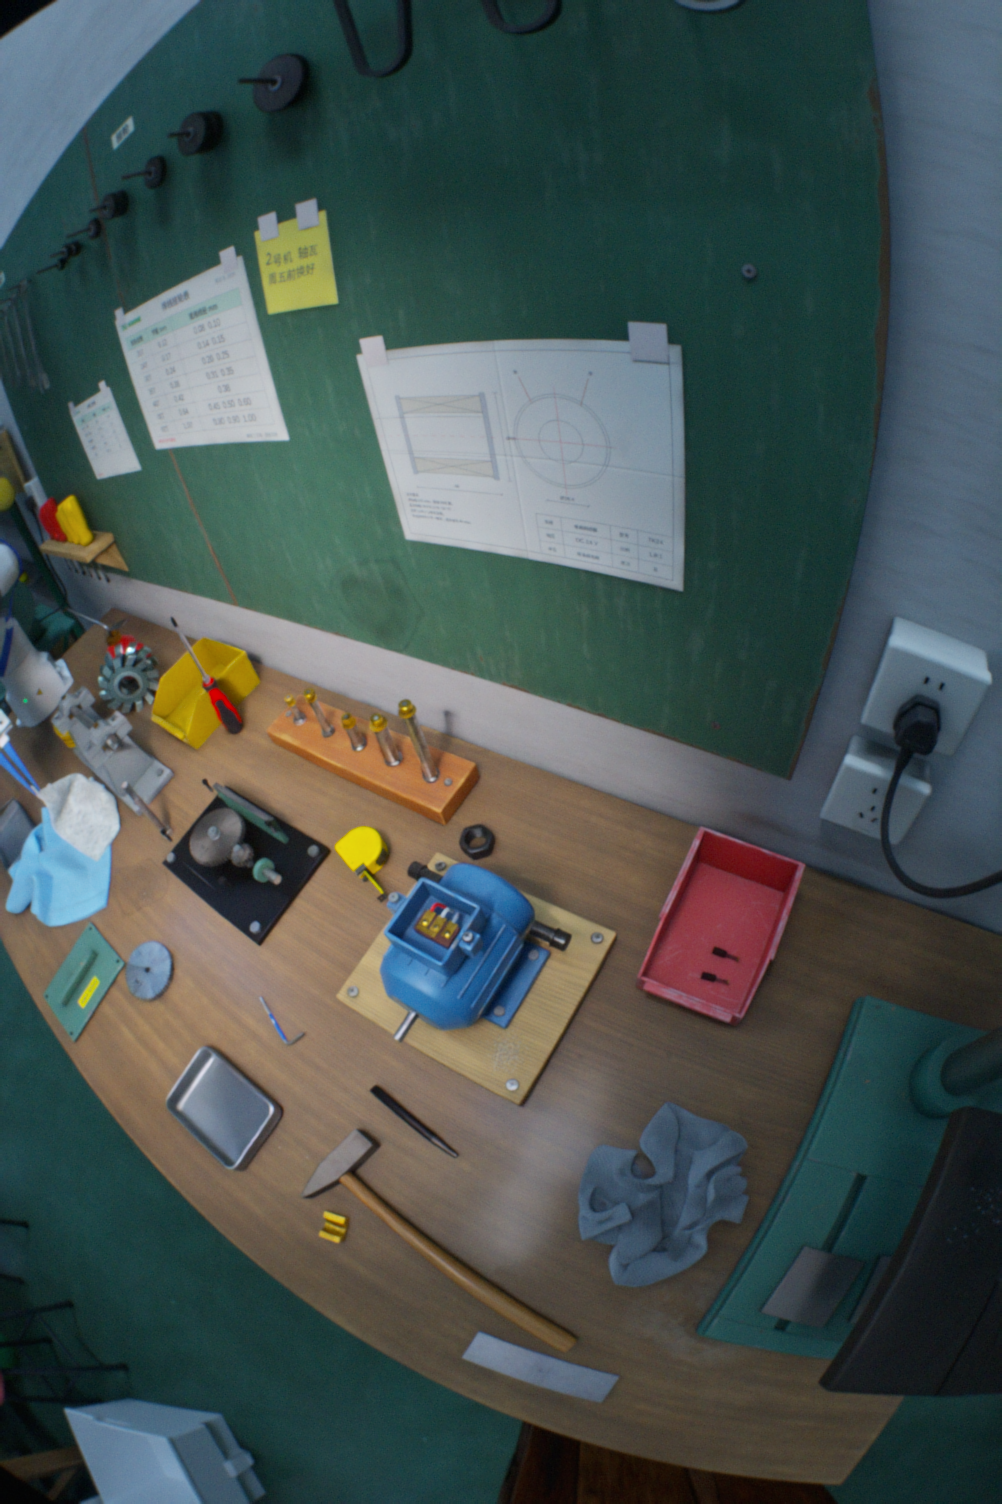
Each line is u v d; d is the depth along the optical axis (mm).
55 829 749
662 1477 266
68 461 762
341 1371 716
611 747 664
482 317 326
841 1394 219
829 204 170
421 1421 620
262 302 375
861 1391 116
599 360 317
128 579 1064
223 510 641
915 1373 112
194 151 218
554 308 301
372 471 485
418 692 785
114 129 197
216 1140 476
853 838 562
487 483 438
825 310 224
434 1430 600
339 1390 671
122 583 1102
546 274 283
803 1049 496
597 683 550
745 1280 329
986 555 295
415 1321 351
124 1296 754
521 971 562
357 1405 641
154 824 726
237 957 626
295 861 694
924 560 329
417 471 460
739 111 143
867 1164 377
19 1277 665
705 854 625
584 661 538
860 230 173
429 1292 374
